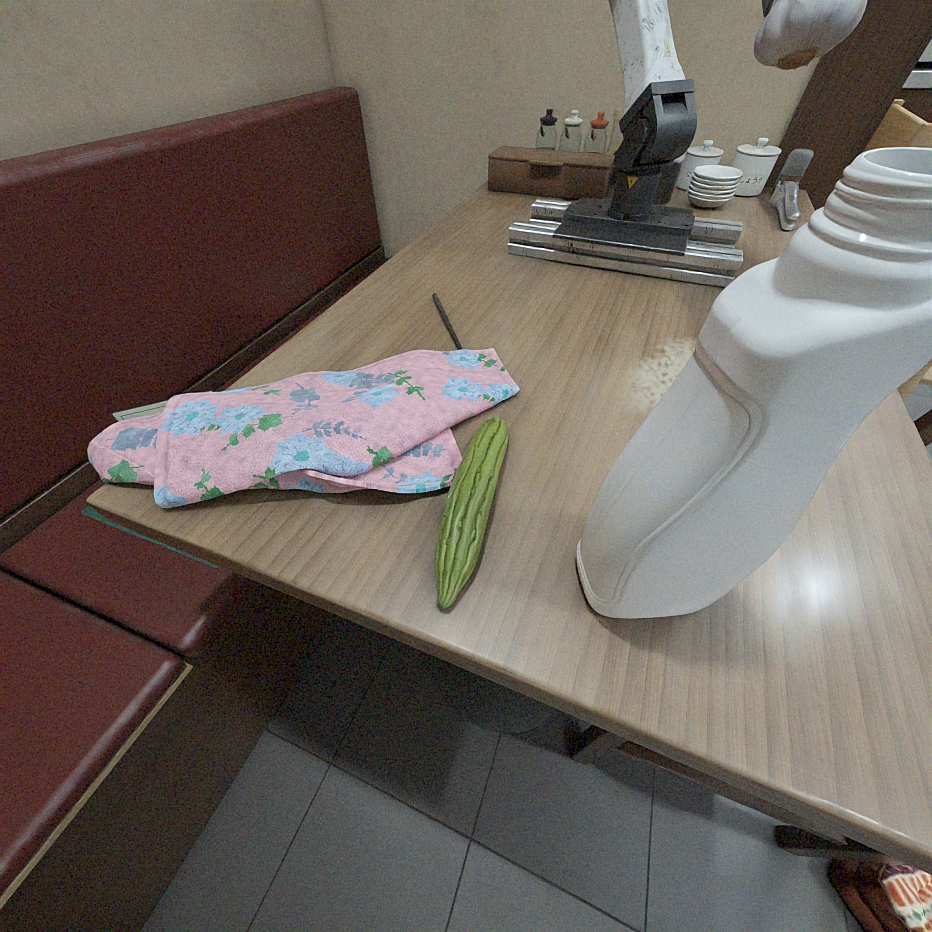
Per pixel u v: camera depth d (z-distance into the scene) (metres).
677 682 0.262
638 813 0.773
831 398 0.146
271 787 0.799
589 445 0.402
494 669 0.270
